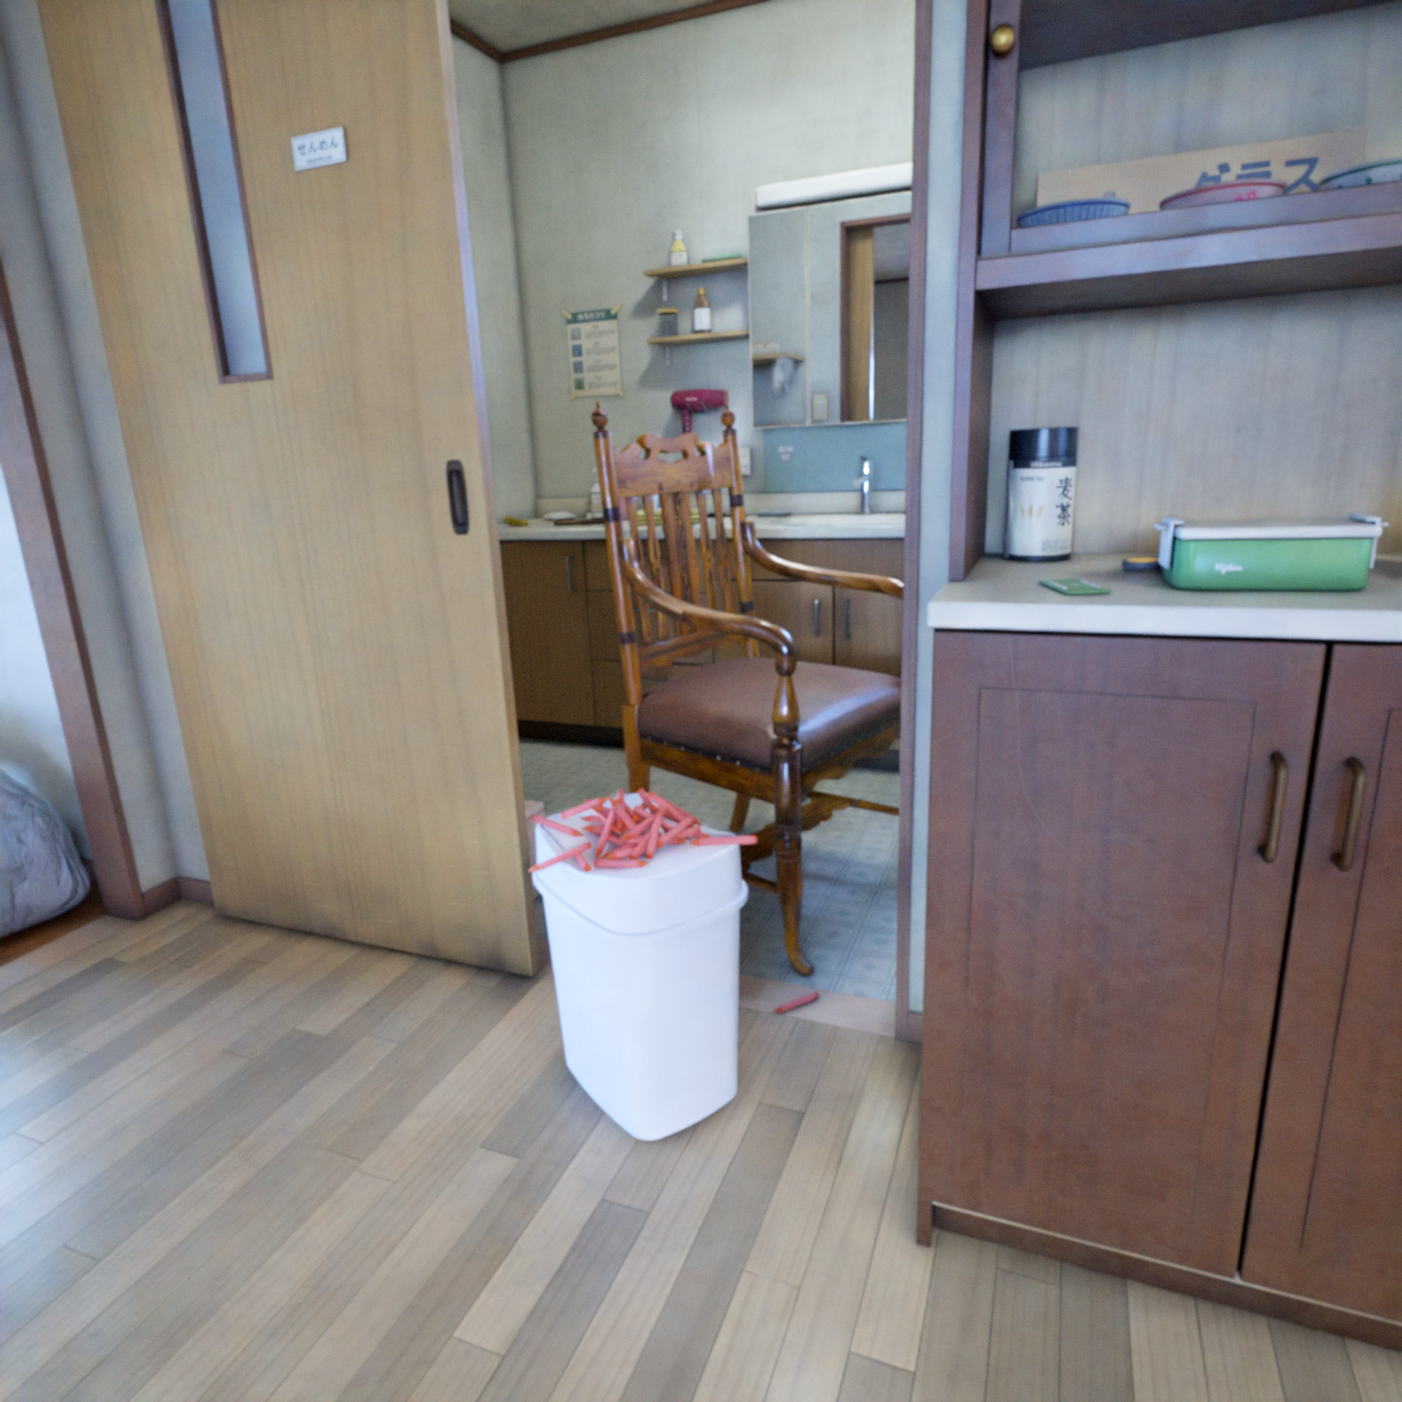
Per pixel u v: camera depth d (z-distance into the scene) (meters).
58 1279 1.192
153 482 1.863
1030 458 1.172
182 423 1.792
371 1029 1.691
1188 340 1.165
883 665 2.764
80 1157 1.404
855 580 2.142
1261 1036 0.935
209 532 1.841
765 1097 1.469
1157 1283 1.111
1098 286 0.991
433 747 1.767
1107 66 1.123
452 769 1.763
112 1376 1.060
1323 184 0.936
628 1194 1.288
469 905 1.839
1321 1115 0.934
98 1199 1.321
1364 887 0.863
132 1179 1.356
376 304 1.559
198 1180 1.348
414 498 1.633
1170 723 0.889
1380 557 1.111
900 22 2.760
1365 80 1.038
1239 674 0.857
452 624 1.674
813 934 1.954
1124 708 0.902
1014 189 1.193
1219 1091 0.966
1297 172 1.018
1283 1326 1.058
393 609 1.716
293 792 1.944
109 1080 1.581
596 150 3.202
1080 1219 1.067
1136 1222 1.041
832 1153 1.347
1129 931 0.957
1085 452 1.242
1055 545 1.192
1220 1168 0.988
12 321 1.811
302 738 1.893
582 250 3.314
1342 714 0.834
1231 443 1.176
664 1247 1.200
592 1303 1.125
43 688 2.244
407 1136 1.418
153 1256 1.220
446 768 1.768
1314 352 1.120
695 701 1.918
